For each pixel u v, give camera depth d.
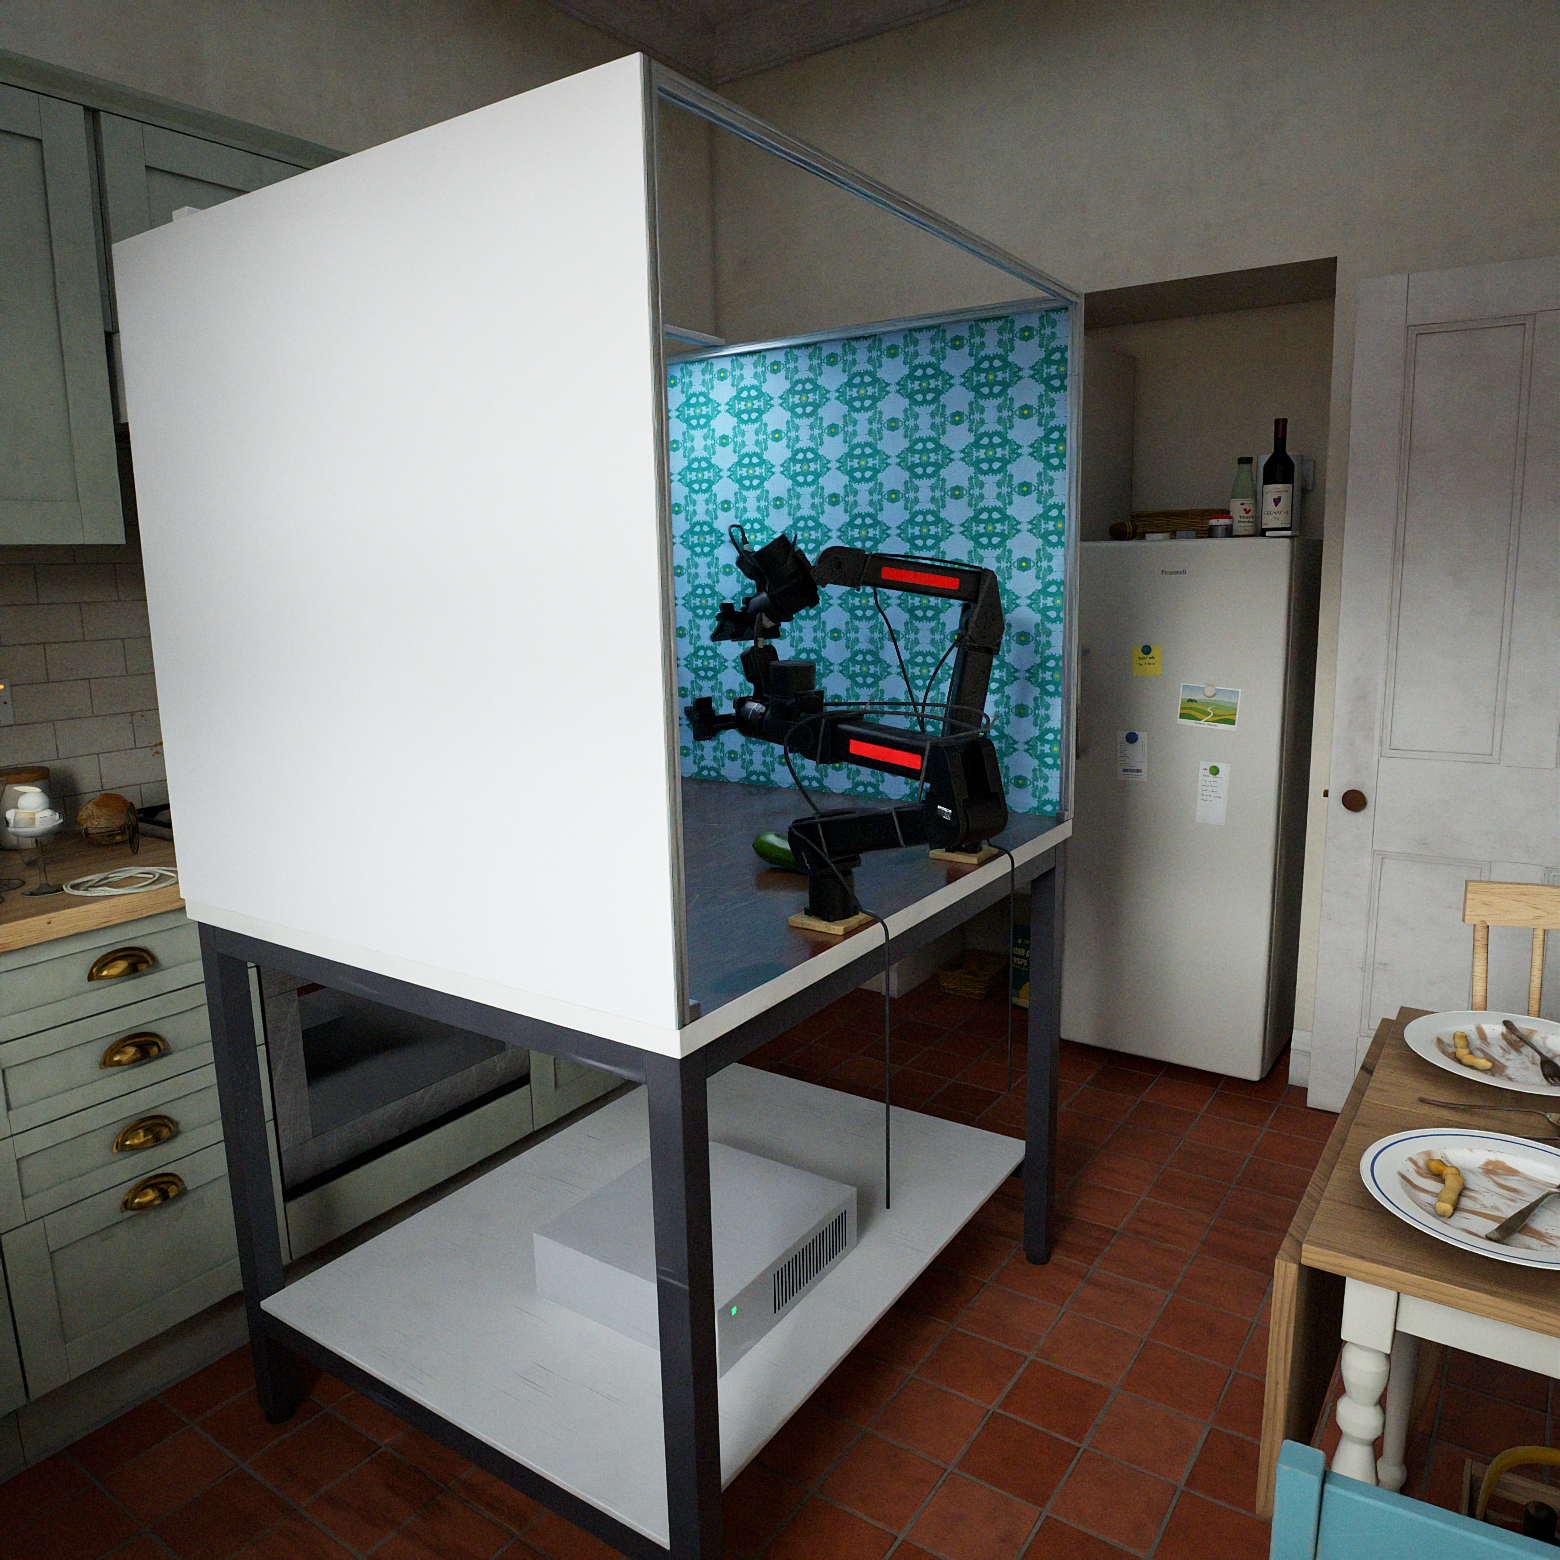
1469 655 2.557
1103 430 3.281
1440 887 2.663
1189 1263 2.270
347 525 1.359
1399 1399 1.603
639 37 3.313
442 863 1.357
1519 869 2.561
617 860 1.196
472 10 2.843
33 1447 1.776
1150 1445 1.795
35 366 1.829
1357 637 2.663
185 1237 1.905
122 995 1.782
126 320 1.564
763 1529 1.650
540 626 1.205
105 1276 1.798
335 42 2.547
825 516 2.345
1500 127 2.466
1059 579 2.092
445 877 1.358
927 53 3.186
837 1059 3.265
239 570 1.500
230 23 2.348
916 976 3.816
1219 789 2.885
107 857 1.984
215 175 2.033
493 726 1.270
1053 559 2.092
